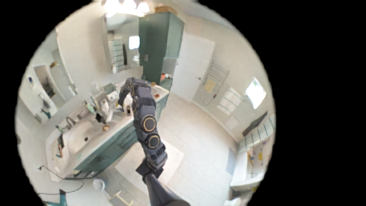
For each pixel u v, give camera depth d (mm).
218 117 1720
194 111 2005
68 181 386
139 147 633
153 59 806
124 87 348
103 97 862
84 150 498
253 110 535
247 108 721
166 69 1169
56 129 484
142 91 211
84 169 566
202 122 1780
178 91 2258
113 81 844
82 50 319
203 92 1738
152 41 600
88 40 280
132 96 228
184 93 2130
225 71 864
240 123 1069
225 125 1596
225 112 1374
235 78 725
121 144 924
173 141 1482
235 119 1199
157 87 1011
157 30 440
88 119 686
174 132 1602
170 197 65
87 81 585
